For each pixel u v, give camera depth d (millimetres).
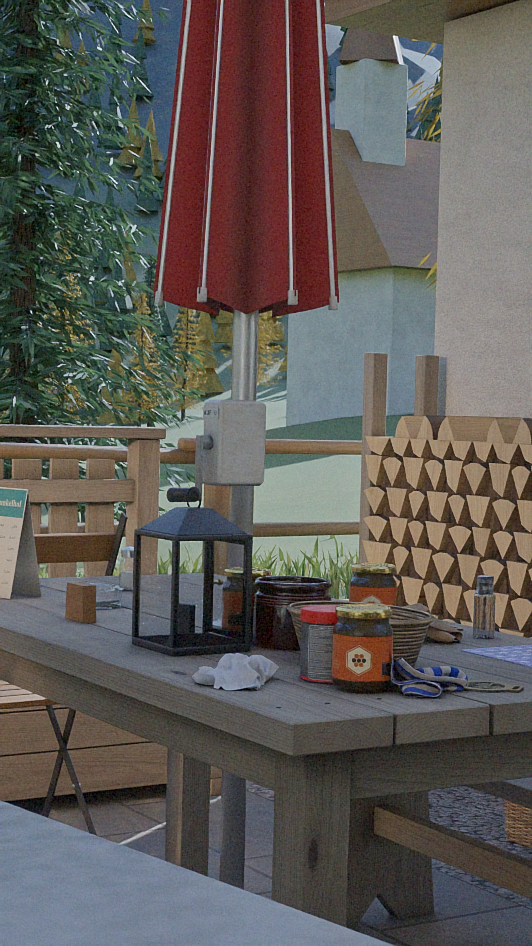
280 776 1991
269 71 2584
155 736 2314
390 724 1941
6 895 839
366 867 3504
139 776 4518
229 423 2637
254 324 2665
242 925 801
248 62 2610
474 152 5503
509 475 4822
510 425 4882
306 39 2648
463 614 5038
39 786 4361
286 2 2564
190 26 2650
